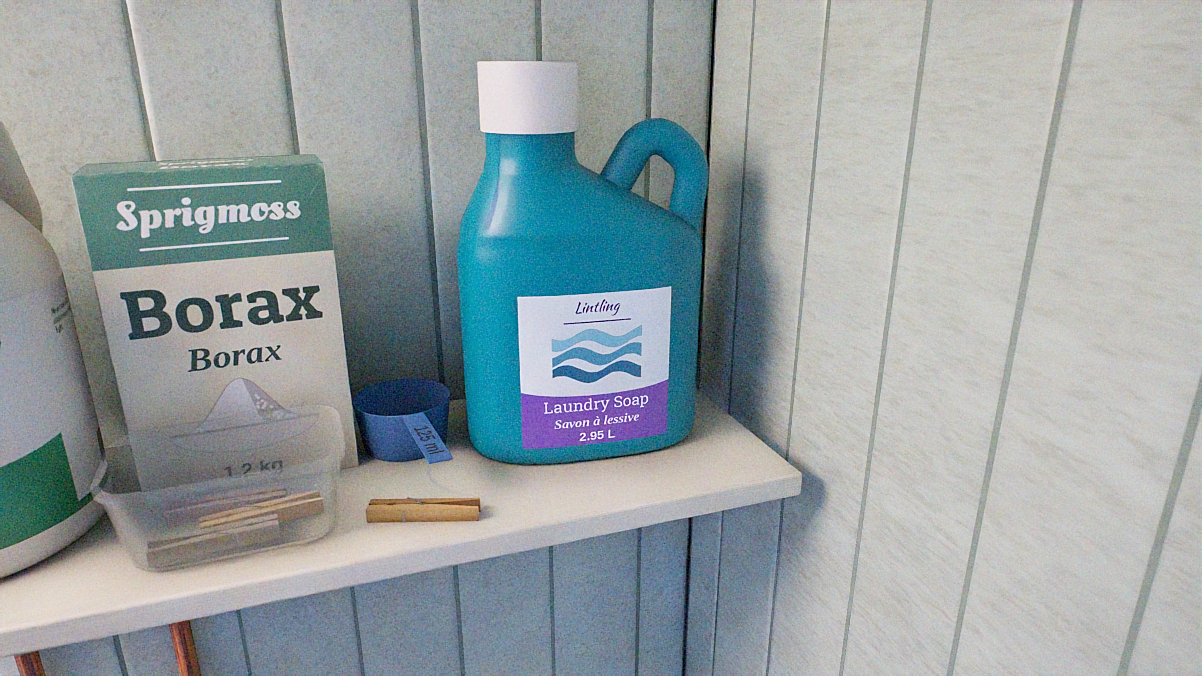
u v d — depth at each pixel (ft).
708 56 2.222
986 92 1.353
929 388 1.565
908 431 1.637
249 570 1.518
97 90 1.761
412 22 1.937
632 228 1.756
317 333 1.767
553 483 1.829
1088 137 1.187
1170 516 1.139
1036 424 1.336
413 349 2.203
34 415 1.476
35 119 1.740
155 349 1.644
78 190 1.501
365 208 2.038
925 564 1.635
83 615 1.402
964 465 1.500
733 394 2.337
